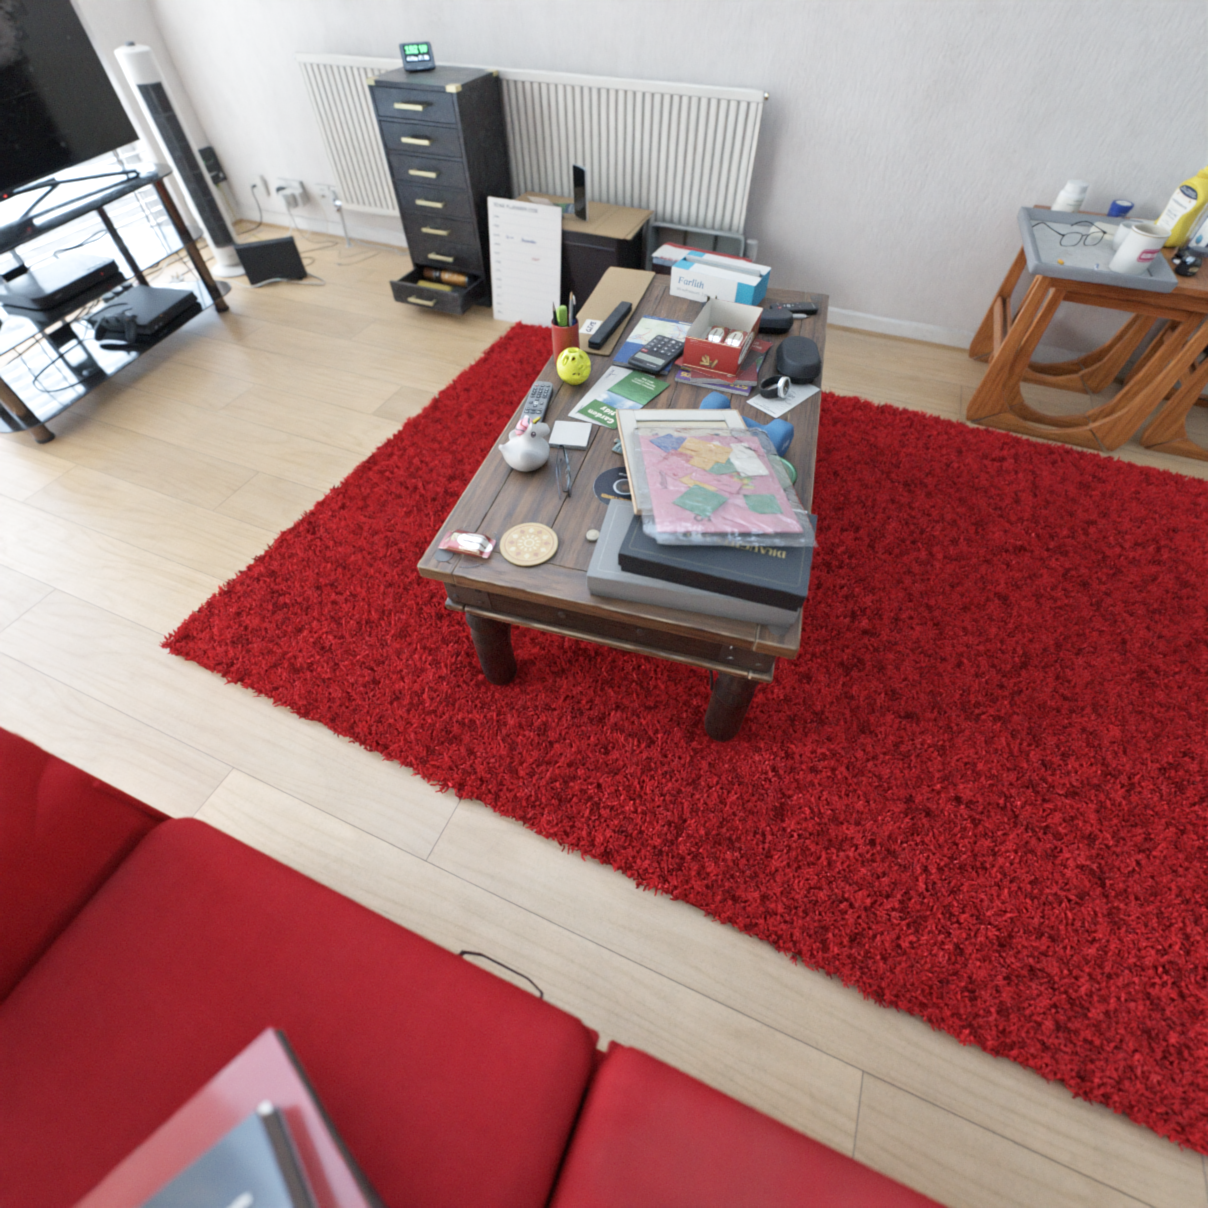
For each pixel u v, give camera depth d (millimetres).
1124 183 1707
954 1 1577
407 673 1302
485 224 2231
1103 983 932
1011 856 1053
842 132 1875
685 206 2135
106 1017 585
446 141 2002
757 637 866
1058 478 1701
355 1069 560
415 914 1027
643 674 1302
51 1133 531
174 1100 545
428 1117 540
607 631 996
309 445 1863
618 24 1892
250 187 2910
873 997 925
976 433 1844
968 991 935
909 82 1729
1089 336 2019
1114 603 1422
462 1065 563
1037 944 967
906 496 1650
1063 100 1633
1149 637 1349
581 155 2143
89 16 2269
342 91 2303
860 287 2187
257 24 2320
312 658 1326
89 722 1261
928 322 2184
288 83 2449
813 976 966
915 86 1730
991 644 1341
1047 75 1610
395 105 1946
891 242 2044
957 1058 897
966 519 1599
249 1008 590
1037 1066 870
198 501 1702
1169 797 1120
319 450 1847
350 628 1378
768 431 1078
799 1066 893
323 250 2818
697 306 1516
